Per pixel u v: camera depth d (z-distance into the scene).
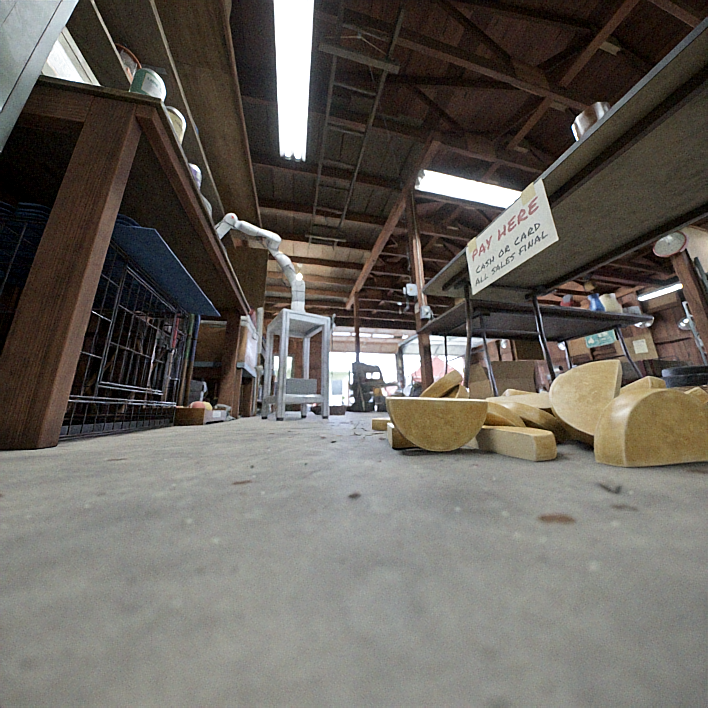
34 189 0.799
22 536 0.113
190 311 1.099
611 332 5.988
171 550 0.103
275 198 3.232
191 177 0.782
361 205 3.378
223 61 1.435
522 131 2.474
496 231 0.918
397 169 2.870
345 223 3.703
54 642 0.060
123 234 0.613
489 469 0.229
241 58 2.053
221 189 2.296
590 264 1.185
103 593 0.078
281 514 0.140
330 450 0.358
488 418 0.378
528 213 0.789
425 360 2.313
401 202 2.991
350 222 3.685
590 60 3.015
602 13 2.650
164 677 0.052
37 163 0.714
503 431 0.300
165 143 0.646
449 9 2.018
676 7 1.558
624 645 0.057
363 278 4.731
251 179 2.161
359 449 0.362
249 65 2.114
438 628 0.064
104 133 0.544
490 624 0.065
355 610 0.071
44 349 0.420
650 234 0.975
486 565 0.090
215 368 1.756
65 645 0.059
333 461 0.282
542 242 0.739
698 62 0.477
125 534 0.117
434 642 0.060
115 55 0.887
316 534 0.116
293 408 8.439
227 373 1.685
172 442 0.476
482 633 0.062
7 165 0.715
